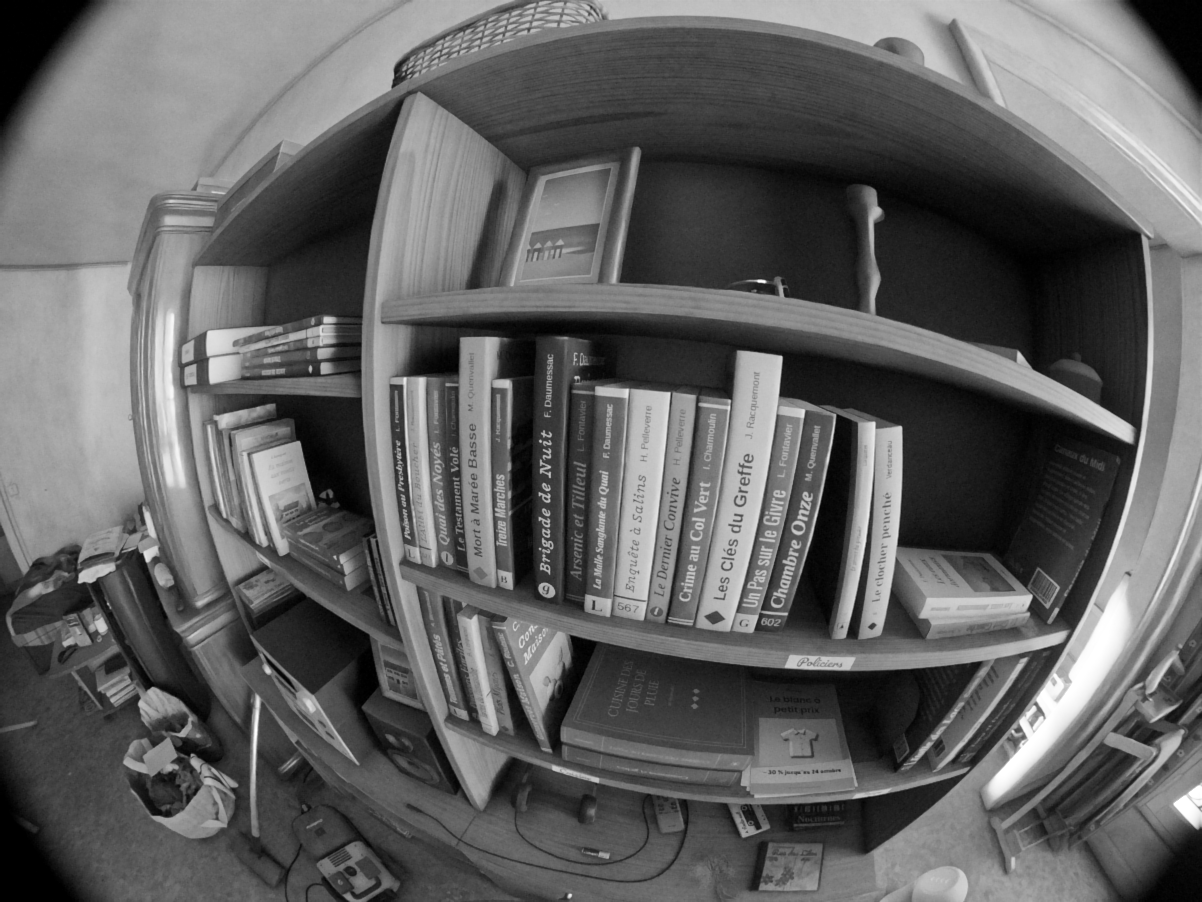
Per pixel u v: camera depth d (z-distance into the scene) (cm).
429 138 24.5
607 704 38.7
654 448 25.3
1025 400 19.3
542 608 29.5
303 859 41.2
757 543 25.4
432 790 50.8
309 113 50.3
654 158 37.6
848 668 23.6
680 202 39.5
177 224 35.6
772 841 41.4
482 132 30.4
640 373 46.3
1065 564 17.6
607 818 50.9
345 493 67.2
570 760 36.3
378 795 44.9
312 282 57.8
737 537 25.5
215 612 66.3
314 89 47.7
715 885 33.5
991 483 35.5
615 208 29.6
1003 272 27.3
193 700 69.0
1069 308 17.7
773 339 27.8
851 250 35.3
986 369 16.0
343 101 47.2
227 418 47.0
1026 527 26.9
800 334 21.3
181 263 43.7
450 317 26.1
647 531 26.8
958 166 17.3
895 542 22.5
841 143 24.3
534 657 37.4
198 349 35.8
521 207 33.8
